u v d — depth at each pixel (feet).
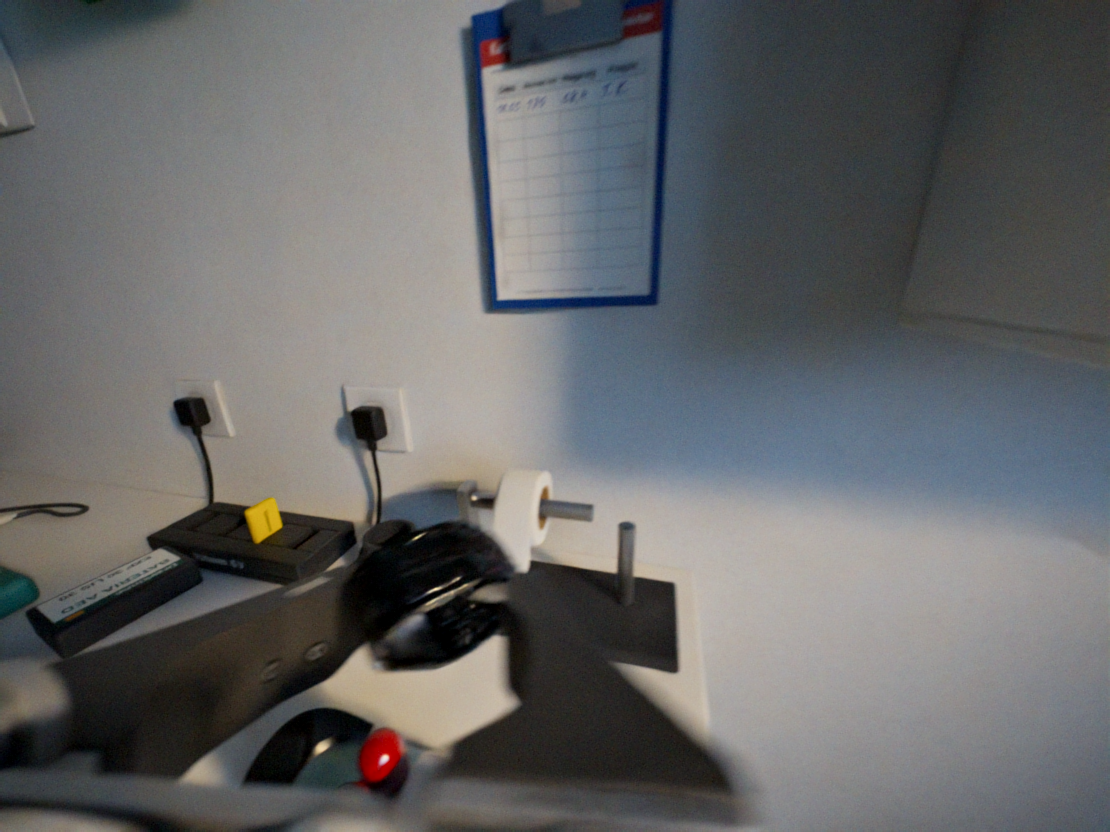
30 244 1.931
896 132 0.970
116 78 1.514
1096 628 1.191
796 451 1.266
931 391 1.117
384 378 1.611
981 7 0.839
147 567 1.470
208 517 1.800
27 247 1.944
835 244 1.072
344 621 0.400
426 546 0.389
